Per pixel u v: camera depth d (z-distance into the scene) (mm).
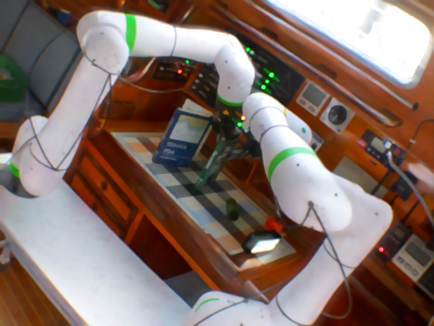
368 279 1725
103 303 1177
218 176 1863
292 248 1647
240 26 1469
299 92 1704
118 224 1654
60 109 1113
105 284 1243
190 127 1662
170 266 2050
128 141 1737
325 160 1631
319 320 1330
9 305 1764
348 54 1232
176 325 1239
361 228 912
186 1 1779
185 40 1310
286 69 1737
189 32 1325
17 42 2711
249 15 1486
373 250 1458
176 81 1967
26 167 1162
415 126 1155
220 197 1712
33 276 1738
